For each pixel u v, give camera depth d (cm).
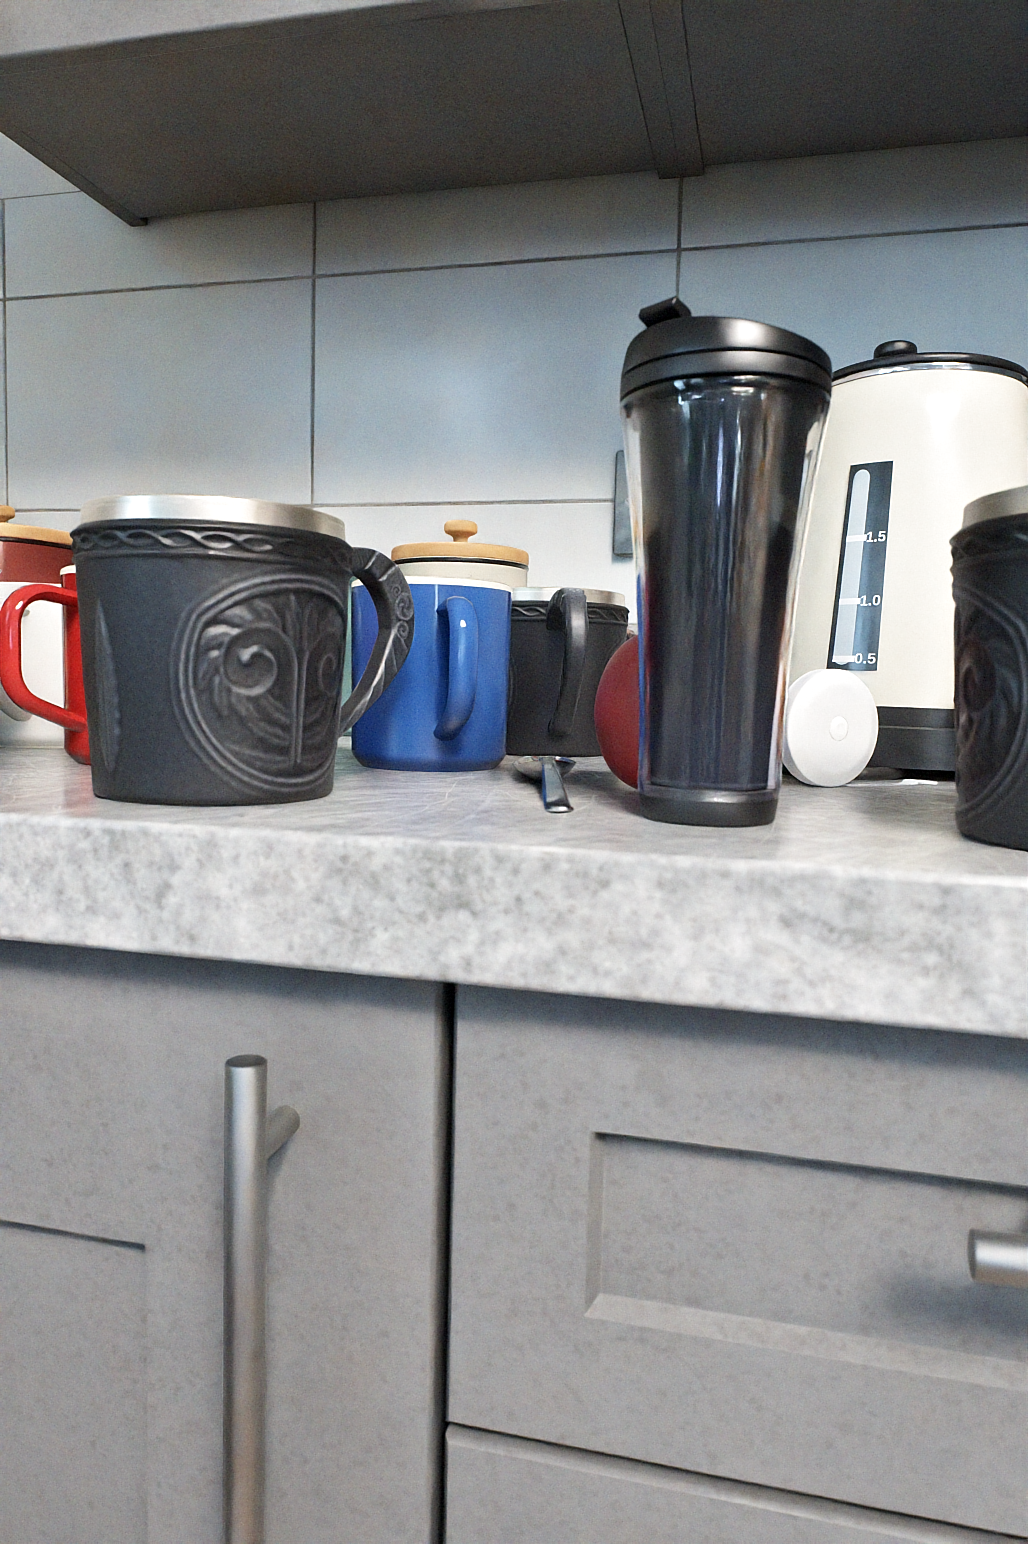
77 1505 36.1
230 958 30.4
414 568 77.1
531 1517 31.2
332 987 31.6
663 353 31.4
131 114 76.2
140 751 34.5
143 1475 35.3
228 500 33.7
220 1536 33.9
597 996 27.9
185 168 84.1
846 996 26.2
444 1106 31.7
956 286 79.3
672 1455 30.1
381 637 45.4
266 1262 32.8
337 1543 32.9
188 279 94.5
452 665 46.3
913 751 52.1
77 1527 36.1
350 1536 32.8
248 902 30.1
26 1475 36.5
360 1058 31.5
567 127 76.4
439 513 90.3
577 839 29.5
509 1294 30.9
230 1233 29.4
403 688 49.8
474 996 30.5
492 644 51.0
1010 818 29.5
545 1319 30.7
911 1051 27.7
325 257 91.2
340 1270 32.2
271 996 32.1
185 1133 33.2
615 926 27.5
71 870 31.4
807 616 56.9
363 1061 31.5
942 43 65.5
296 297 92.1
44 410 98.9
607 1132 29.9
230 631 34.0
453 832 30.3
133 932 31.1
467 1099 30.8
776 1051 28.5
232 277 93.5
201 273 94.1
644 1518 30.4
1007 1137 27.3
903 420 54.2
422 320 89.5
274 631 34.8
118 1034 33.5
